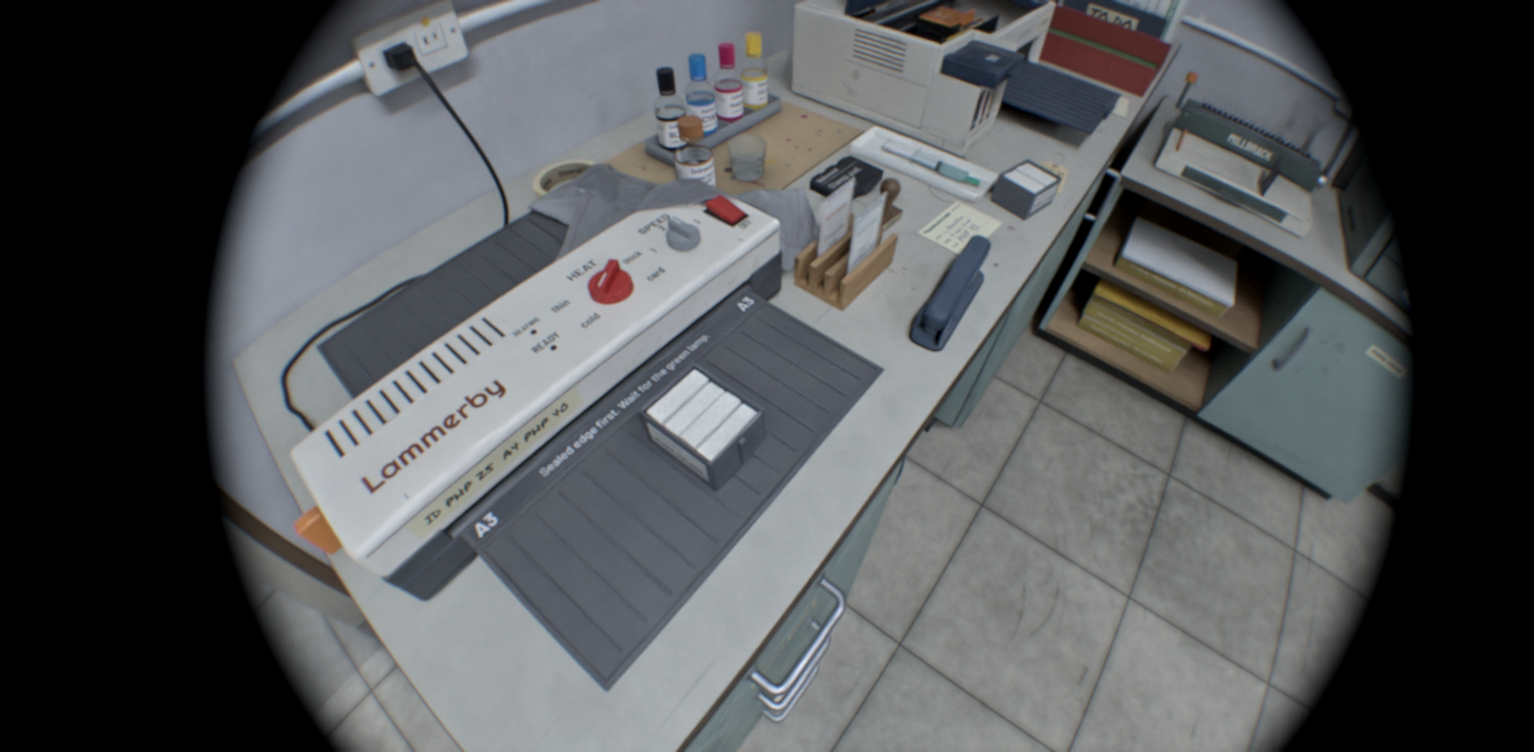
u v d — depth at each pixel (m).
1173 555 1.222
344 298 0.565
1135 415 1.482
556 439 0.417
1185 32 1.315
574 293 0.444
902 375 0.534
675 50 0.836
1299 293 1.088
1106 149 0.865
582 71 0.722
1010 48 0.756
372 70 0.481
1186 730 0.975
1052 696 1.025
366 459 0.336
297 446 0.337
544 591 0.345
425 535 0.339
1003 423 1.444
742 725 0.706
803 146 0.797
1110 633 1.106
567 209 0.592
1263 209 1.052
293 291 0.542
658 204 0.524
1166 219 1.440
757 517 0.386
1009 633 1.104
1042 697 1.024
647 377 0.459
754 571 0.406
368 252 0.602
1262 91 1.277
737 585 0.399
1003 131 0.874
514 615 0.374
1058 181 0.706
